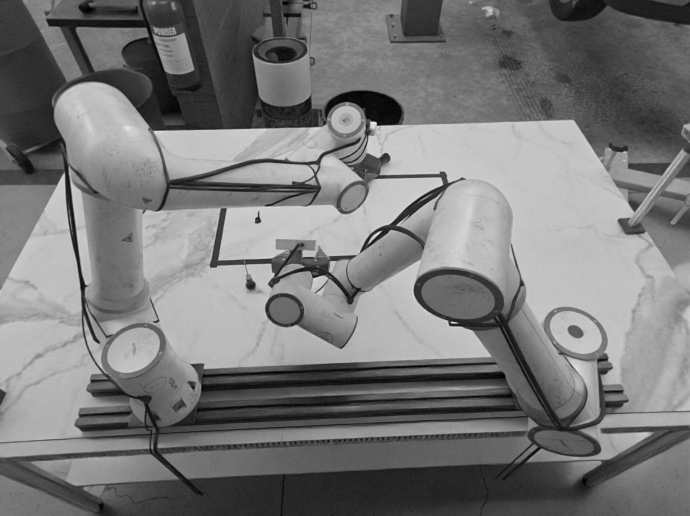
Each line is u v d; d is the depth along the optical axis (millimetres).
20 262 1304
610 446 1569
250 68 3163
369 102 2400
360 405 994
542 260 1312
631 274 1280
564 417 743
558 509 1649
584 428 754
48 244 1348
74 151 638
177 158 639
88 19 2241
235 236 1370
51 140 2920
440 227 608
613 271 1287
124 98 705
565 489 1691
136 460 1535
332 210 1444
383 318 1185
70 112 652
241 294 1233
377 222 1410
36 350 1125
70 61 3735
